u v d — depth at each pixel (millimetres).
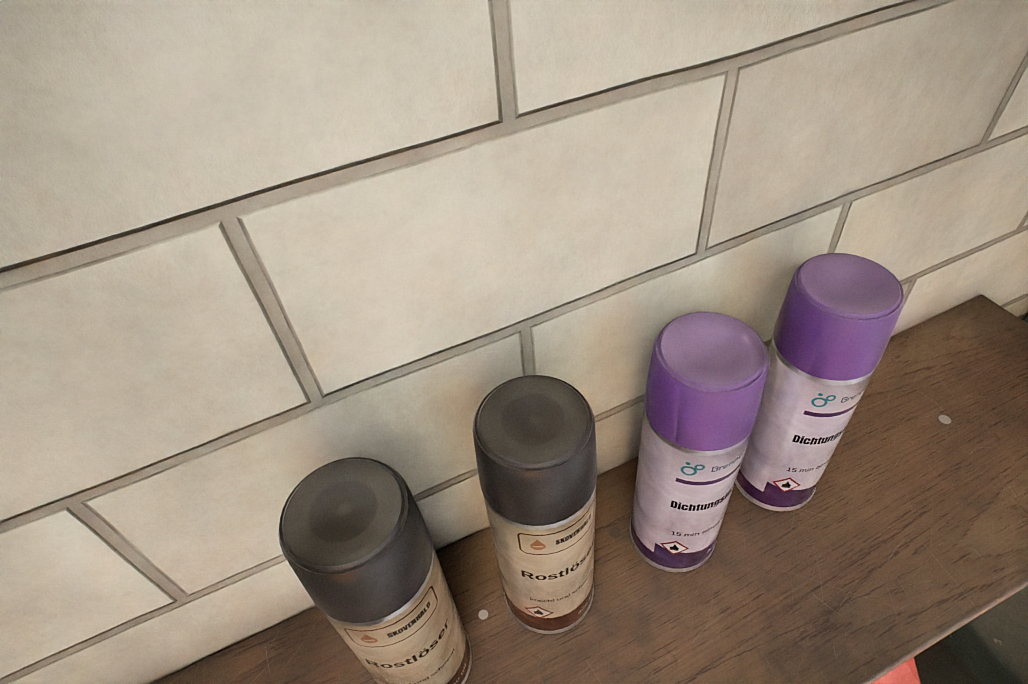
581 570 400
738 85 334
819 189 423
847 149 409
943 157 464
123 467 319
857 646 436
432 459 427
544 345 402
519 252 343
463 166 294
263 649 459
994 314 635
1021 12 397
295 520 293
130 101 219
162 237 254
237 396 322
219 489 358
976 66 412
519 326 380
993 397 567
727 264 432
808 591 463
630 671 434
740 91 338
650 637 448
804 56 341
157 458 324
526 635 455
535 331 390
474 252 329
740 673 429
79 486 314
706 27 302
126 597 382
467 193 304
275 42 227
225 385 314
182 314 279
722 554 486
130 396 294
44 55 202
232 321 292
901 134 424
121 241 248
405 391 373
